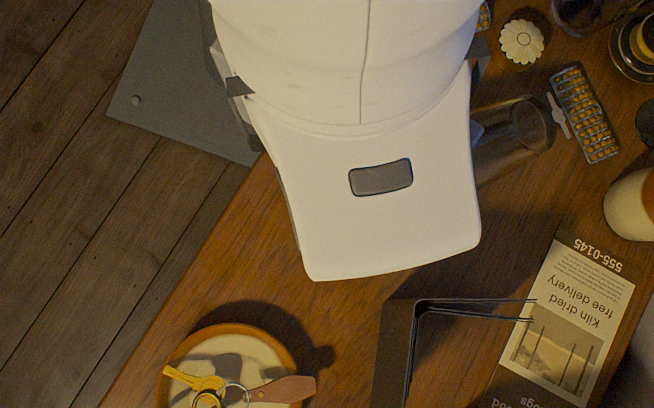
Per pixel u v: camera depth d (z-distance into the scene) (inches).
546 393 24.48
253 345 22.66
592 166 26.25
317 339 23.51
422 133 8.41
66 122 54.19
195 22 56.61
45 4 55.40
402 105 7.73
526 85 26.34
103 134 54.52
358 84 7.10
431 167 8.46
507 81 26.24
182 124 55.08
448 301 20.06
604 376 24.98
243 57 7.57
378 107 7.60
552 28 26.92
